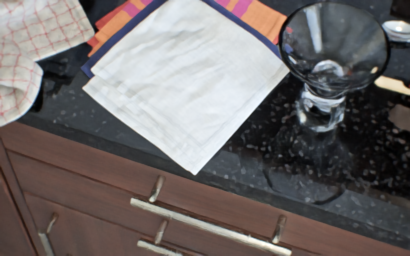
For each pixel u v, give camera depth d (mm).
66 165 972
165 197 947
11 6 875
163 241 1062
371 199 810
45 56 894
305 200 809
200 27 896
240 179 820
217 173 823
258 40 891
